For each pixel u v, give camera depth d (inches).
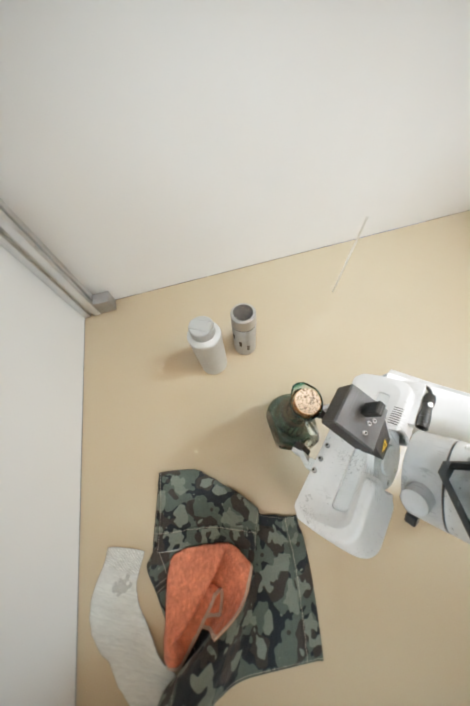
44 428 13.43
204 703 9.35
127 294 22.65
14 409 11.96
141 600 12.16
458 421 13.18
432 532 13.41
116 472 15.17
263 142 15.63
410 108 16.92
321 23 12.00
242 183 17.43
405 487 6.84
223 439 16.10
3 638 8.73
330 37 12.53
